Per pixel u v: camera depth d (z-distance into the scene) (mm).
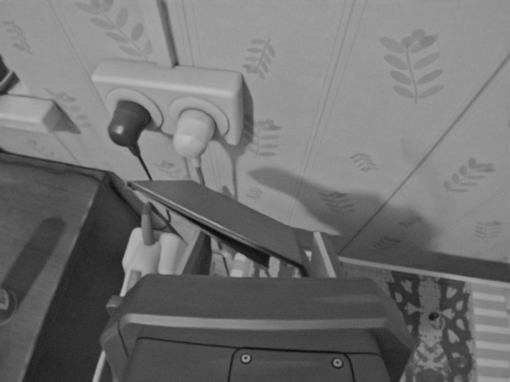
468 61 220
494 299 415
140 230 333
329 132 334
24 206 466
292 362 86
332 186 433
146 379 79
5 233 443
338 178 412
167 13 237
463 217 437
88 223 474
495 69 219
